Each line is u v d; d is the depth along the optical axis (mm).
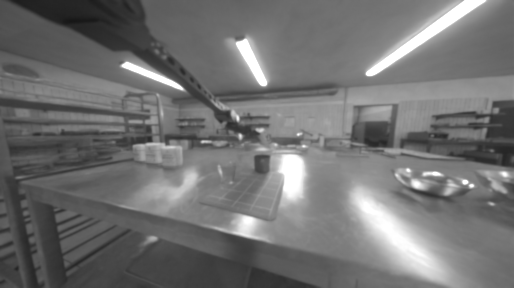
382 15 1229
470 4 1075
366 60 2012
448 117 2786
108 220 334
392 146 3105
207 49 1755
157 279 531
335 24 1335
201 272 557
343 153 1025
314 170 581
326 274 194
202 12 1205
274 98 3544
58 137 575
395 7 1149
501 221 256
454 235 221
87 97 2549
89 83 2569
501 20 1279
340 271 181
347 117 3295
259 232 226
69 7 104
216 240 235
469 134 2726
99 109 708
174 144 4081
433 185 334
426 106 2863
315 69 2313
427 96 2842
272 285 514
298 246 199
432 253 188
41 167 619
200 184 426
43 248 470
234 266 583
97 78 2674
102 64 2167
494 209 295
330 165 667
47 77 2123
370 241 208
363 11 1189
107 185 415
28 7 105
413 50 1759
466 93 2674
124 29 135
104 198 336
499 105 4554
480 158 2420
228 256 241
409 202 323
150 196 347
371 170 585
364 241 208
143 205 305
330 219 260
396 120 3031
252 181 447
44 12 108
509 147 2953
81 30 124
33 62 2003
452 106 2750
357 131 4854
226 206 299
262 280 531
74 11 107
